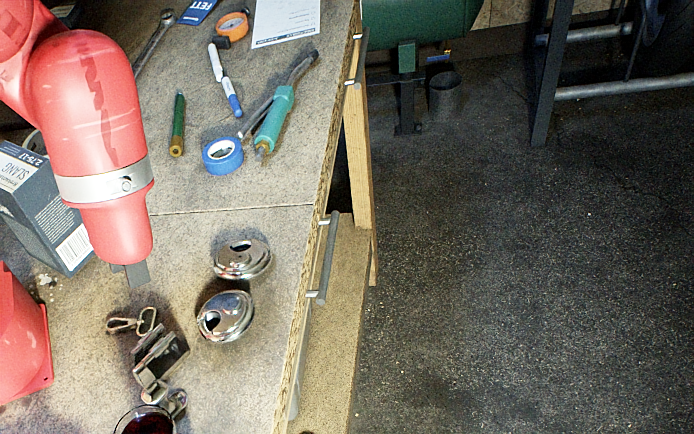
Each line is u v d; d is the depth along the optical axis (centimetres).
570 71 197.3
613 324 148.7
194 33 99.1
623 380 141.0
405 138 202.7
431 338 160.9
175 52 97.7
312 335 144.2
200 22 100.4
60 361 69.7
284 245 69.2
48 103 41.7
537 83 183.5
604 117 183.4
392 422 151.7
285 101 79.7
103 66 41.3
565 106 190.1
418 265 174.3
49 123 42.8
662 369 139.8
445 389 152.3
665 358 140.9
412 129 201.5
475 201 180.6
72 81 40.9
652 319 146.6
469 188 183.8
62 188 46.6
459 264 170.5
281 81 85.7
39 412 66.6
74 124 42.4
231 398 60.5
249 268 65.9
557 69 164.6
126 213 47.0
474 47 210.6
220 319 64.4
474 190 182.8
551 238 166.5
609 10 192.7
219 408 60.3
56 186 68.8
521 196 176.8
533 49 193.4
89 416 64.4
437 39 178.9
